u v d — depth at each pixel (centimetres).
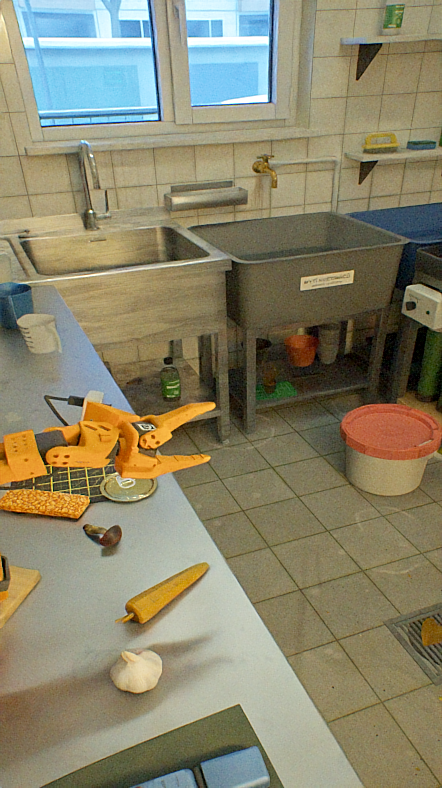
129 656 63.8
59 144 216.5
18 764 59.3
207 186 242.9
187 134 235.9
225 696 64.5
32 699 64.7
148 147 223.8
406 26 236.0
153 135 234.8
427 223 285.4
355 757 140.0
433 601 177.7
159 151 229.7
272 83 239.9
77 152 213.6
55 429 64.1
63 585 78.1
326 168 257.0
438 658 161.3
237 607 74.6
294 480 227.7
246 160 243.1
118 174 229.2
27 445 61.2
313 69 232.4
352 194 268.2
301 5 227.8
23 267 193.7
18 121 208.4
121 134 230.5
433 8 236.1
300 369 274.8
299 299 222.5
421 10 234.9
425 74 249.0
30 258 224.6
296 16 229.1
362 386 262.2
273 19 228.2
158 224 237.4
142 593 73.6
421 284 222.5
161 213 241.7
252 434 255.2
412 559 192.2
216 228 250.5
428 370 245.2
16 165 215.7
